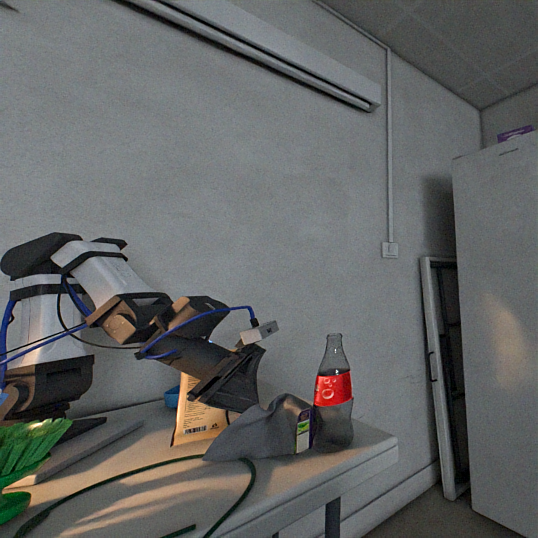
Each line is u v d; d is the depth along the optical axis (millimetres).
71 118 738
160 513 347
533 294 1070
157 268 800
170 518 339
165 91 883
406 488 1203
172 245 831
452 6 1388
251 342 467
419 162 1639
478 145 2127
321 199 1179
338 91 1254
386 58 1594
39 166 688
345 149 1304
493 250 1198
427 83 1824
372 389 1188
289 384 978
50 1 748
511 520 1009
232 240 936
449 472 1222
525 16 1455
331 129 1271
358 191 1313
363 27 1482
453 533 1045
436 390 1318
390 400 1237
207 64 976
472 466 1126
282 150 1103
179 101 903
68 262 513
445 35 1548
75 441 505
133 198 791
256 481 399
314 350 1055
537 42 1616
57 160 709
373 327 1243
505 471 1045
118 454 481
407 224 1489
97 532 322
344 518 1024
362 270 1255
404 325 1361
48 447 361
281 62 1094
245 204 981
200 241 878
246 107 1039
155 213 817
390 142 1489
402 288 1391
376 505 1101
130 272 535
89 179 741
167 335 462
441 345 1412
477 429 1134
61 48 747
